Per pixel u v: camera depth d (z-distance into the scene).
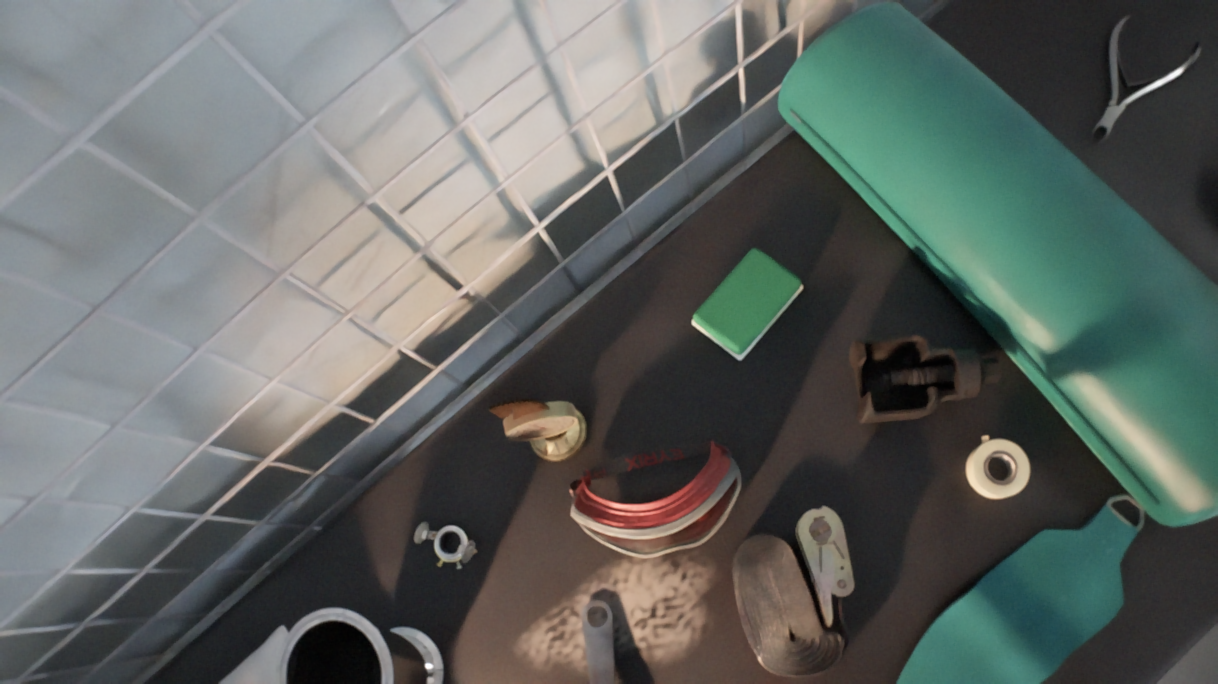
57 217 0.441
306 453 0.890
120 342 0.555
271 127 0.509
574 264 0.997
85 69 0.388
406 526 0.728
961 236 0.641
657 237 1.108
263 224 0.573
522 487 0.719
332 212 0.619
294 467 0.774
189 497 0.782
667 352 0.734
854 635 0.618
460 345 0.953
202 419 0.700
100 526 0.707
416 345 0.880
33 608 0.729
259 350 0.686
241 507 0.876
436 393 1.009
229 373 0.679
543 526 0.704
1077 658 0.573
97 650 0.888
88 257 0.479
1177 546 0.583
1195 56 0.706
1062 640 0.575
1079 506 0.611
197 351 0.533
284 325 0.685
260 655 0.652
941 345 0.684
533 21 0.605
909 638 0.608
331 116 0.540
